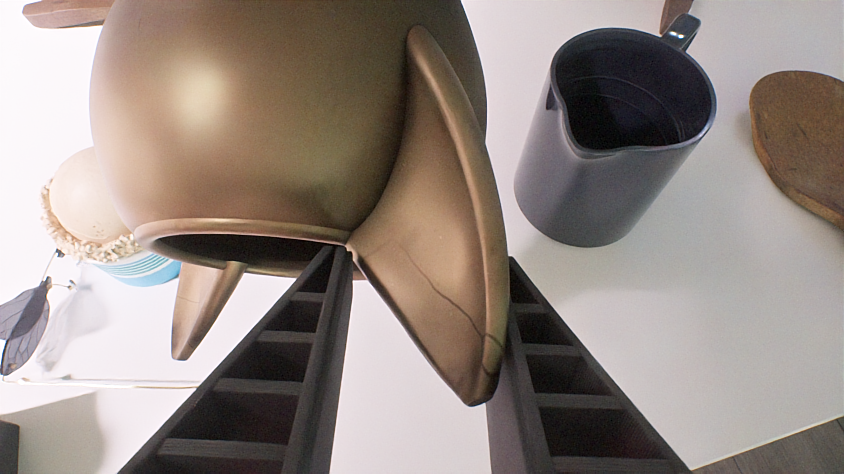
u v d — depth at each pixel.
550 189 0.323
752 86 0.439
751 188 0.391
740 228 0.374
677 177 0.393
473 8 0.473
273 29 0.090
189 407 0.063
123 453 0.293
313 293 0.084
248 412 0.069
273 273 0.154
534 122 0.318
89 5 0.432
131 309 0.333
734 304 0.347
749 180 0.394
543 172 0.320
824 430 1.056
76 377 0.312
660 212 0.378
